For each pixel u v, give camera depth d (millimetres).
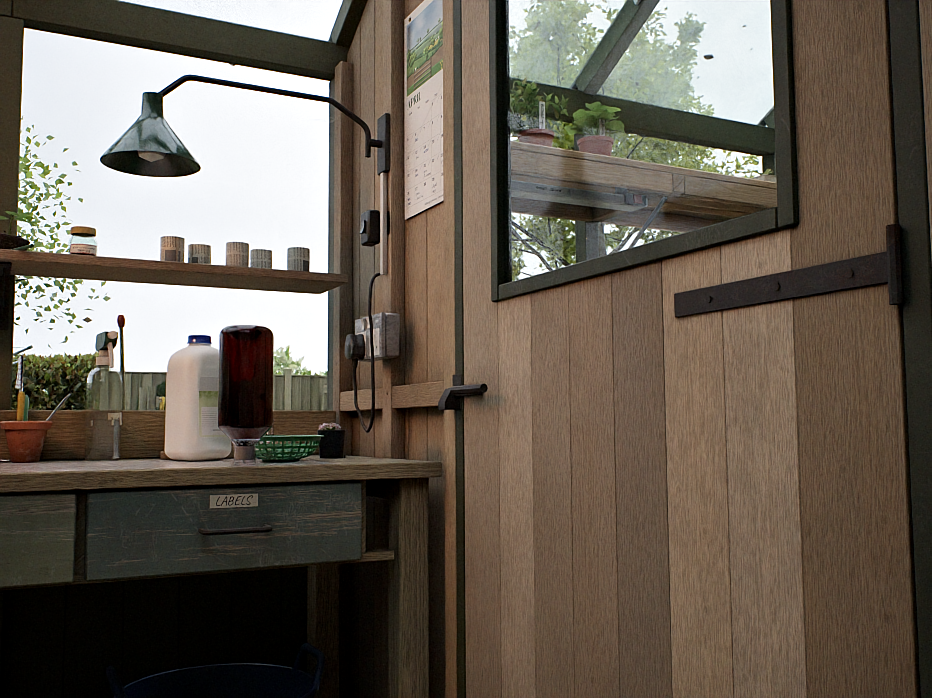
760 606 947
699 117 2747
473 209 1545
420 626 1594
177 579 1986
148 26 2020
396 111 1893
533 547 1342
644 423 1124
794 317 919
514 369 1407
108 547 1354
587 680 1212
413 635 1586
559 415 1292
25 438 1713
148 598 1956
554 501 1296
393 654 1597
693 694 1032
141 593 1950
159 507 1392
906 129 813
